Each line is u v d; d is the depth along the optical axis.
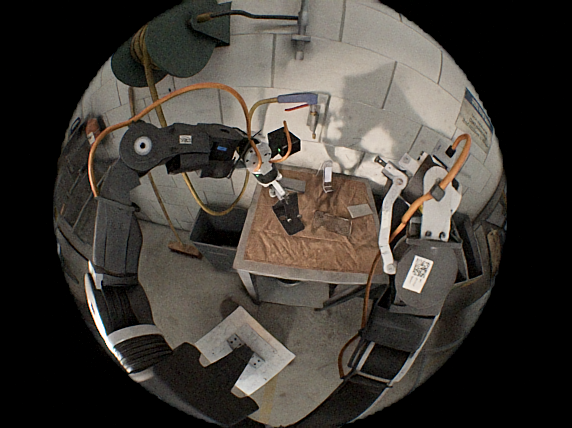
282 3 0.275
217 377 0.187
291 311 1.165
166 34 0.173
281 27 0.356
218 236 1.362
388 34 0.289
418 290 0.111
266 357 0.610
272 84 0.527
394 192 0.142
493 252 0.463
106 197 0.130
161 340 0.136
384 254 0.144
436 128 0.501
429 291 0.105
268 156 0.338
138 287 0.169
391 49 0.334
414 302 0.112
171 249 1.383
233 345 0.629
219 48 0.418
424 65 0.324
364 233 0.589
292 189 0.686
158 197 0.933
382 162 0.258
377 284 0.507
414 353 0.109
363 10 0.236
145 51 0.177
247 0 0.260
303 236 0.570
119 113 0.594
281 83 0.519
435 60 0.274
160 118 0.322
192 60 0.309
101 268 0.130
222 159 0.272
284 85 0.524
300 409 0.639
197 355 0.172
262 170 0.358
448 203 0.105
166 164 0.227
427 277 0.108
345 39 0.358
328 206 0.656
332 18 0.302
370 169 0.746
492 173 0.485
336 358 0.933
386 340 0.127
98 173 0.849
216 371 0.221
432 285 0.104
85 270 0.738
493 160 0.418
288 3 0.273
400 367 0.106
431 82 0.365
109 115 0.589
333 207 0.654
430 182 0.115
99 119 0.587
